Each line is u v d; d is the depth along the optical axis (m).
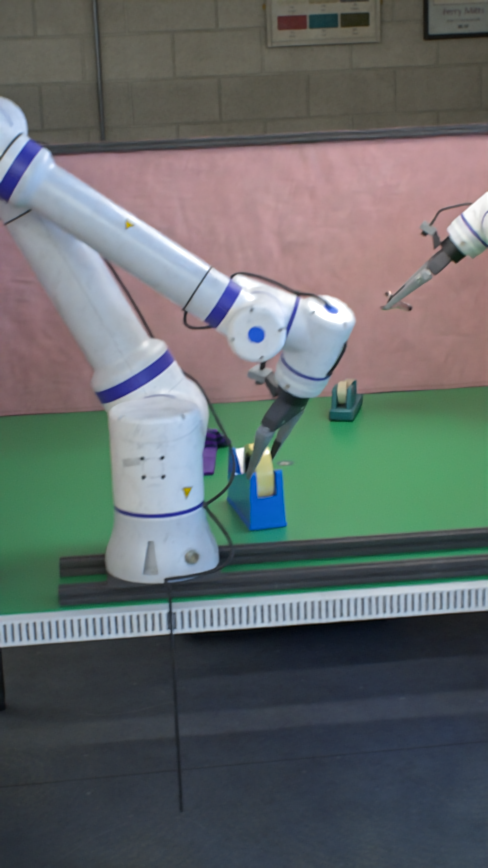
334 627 4.447
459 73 7.085
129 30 6.854
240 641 4.376
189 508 2.621
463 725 3.830
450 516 2.991
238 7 6.885
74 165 3.694
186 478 2.603
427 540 2.805
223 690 4.073
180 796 2.664
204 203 3.753
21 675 4.213
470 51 7.064
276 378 2.812
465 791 3.517
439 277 3.860
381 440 3.512
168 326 3.824
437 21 6.997
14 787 3.616
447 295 3.873
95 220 2.550
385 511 3.034
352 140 3.744
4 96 6.867
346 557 2.796
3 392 3.833
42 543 2.931
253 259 3.802
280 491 2.952
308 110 7.050
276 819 3.430
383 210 3.800
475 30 7.029
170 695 4.056
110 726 3.898
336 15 6.935
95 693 4.086
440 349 3.910
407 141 3.759
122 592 2.632
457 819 3.401
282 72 6.989
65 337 3.806
